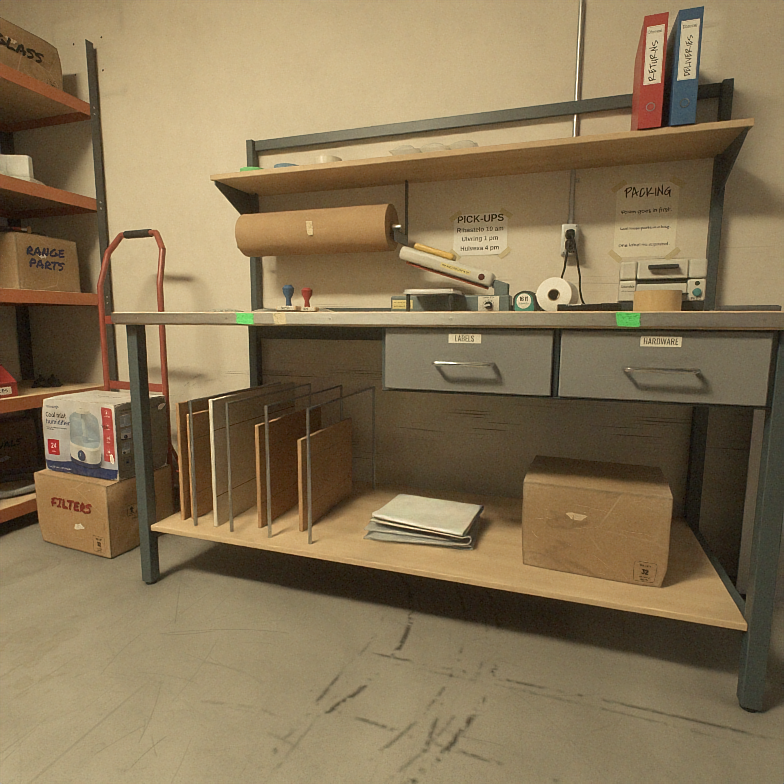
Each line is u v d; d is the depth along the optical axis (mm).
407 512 1643
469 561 1435
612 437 1851
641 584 1305
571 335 1166
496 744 1065
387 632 1447
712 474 1762
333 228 1831
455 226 1937
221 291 2309
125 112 2357
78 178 2492
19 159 2141
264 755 1036
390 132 1944
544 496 1368
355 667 1300
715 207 1621
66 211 2500
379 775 991
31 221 2625
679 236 1706
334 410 2200
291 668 1295
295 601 1605
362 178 1893
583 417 1875
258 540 1566
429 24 1879
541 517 1378
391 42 1931
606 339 1143
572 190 1775
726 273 1676
